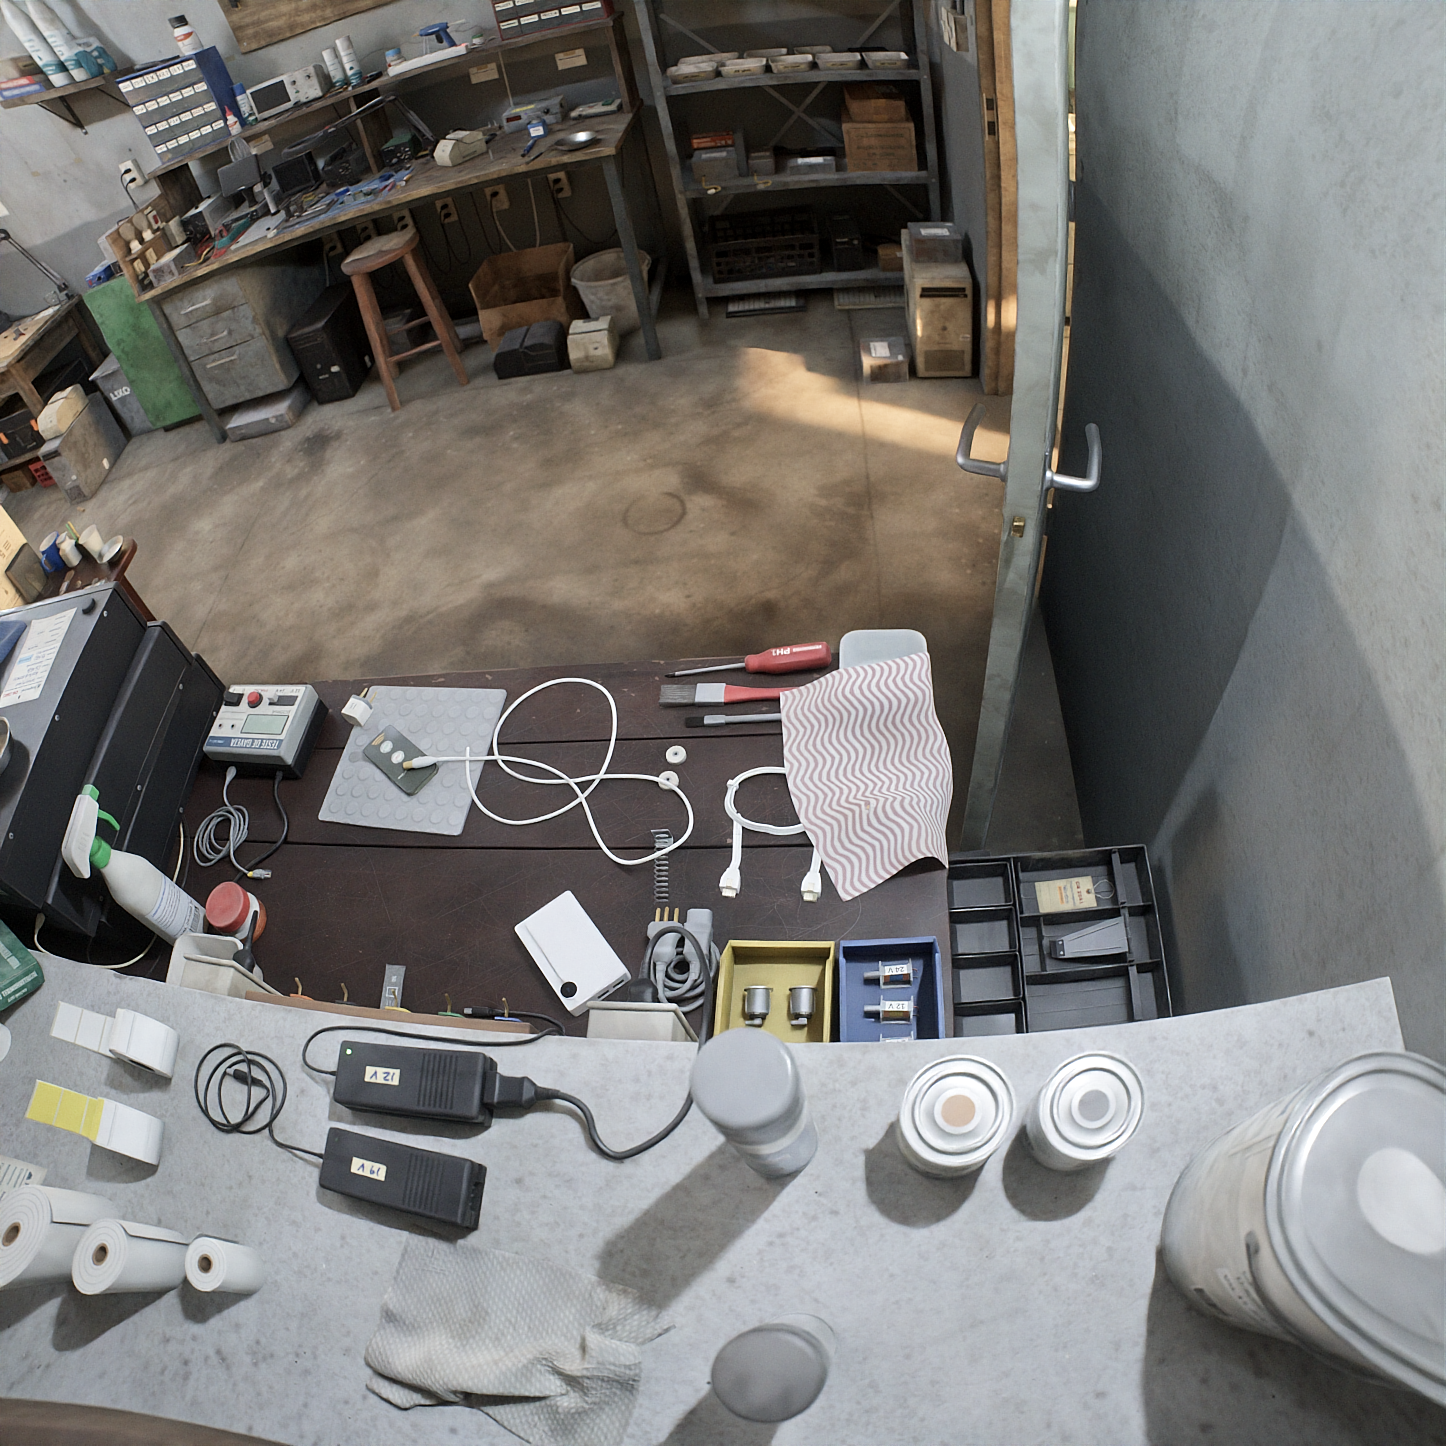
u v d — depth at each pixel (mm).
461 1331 510
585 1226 567
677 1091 623
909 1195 550
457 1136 619
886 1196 553
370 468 2925
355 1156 583
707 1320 514
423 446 2940
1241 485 865
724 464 2604
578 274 3089
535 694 1110
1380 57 469
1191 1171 489
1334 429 620
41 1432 347
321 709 1125
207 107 2427
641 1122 612
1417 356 470
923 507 2377
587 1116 604
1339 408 603
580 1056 649
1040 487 863
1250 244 699
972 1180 548
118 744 938
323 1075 659
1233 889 942
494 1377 473
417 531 2657
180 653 1067
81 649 888
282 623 2522
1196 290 880
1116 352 1264
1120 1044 584
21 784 774
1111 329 1266
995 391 2631
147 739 996
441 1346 501
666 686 1071
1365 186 492
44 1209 518
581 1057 648
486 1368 479
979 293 2481
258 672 2415
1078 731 1778
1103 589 1525
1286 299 655
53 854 811
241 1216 582
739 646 2183
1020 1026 1139
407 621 2424
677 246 3301
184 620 2639
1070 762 1855
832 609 2209
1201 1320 443
